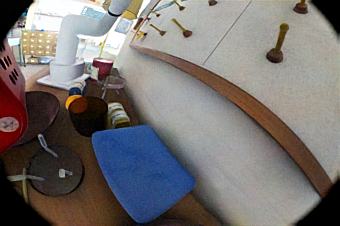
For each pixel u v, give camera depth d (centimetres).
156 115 24.2
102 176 10.1
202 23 11.7
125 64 49.2
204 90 14.8
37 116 8.7
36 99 9.0
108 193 7.9
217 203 10.1
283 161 5.6
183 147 17.8
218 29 10.0
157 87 24.0
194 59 13.8
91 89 27.5
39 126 8.0
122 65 54.9
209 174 13.1
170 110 20.5
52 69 14.6
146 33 27.7
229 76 10.2
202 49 12.5
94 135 10.6
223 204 9.2
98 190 7.5
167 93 21.2
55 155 6.7
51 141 8.5
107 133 12.2
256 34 6.5
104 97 28.1
